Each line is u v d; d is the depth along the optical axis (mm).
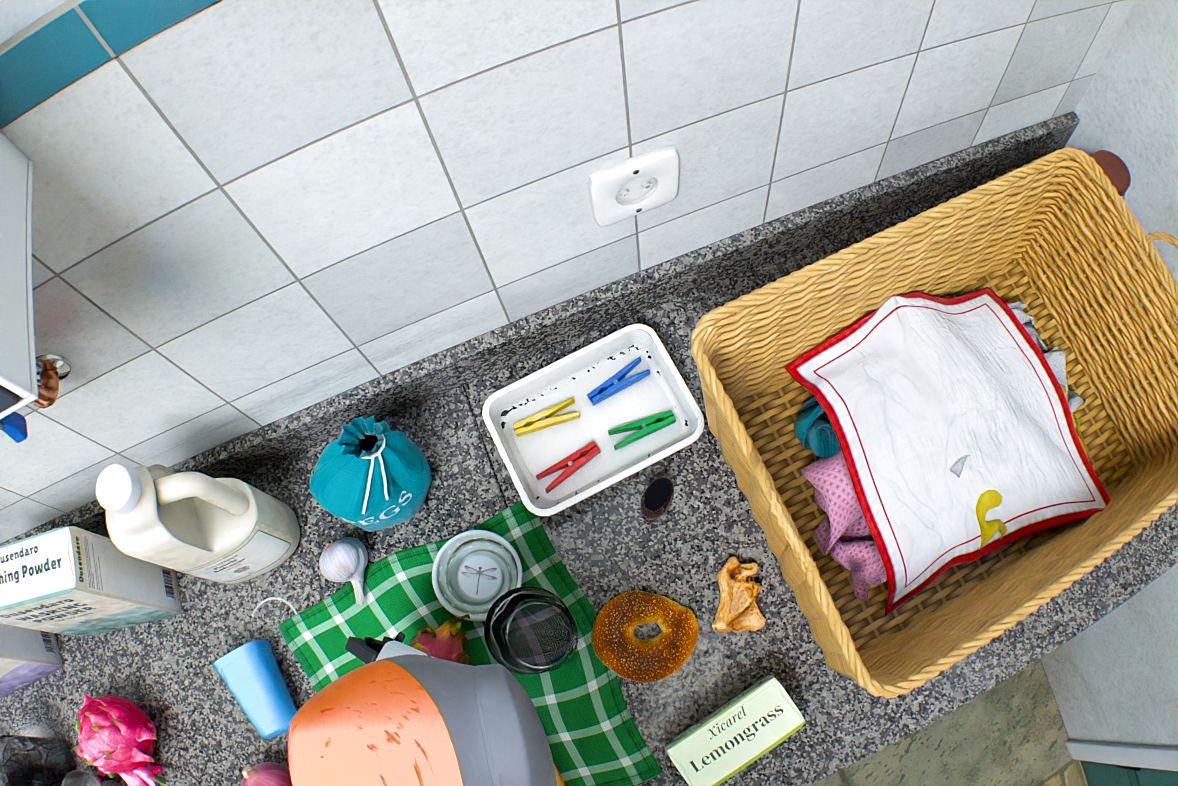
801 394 900
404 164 602
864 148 832
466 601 861
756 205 865
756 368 850
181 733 847
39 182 451
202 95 459
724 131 717
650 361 935
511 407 933
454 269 762
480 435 935
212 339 703
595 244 818
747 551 857
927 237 765
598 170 704
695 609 843
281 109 501
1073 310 850
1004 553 811
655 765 790
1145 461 798
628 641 813
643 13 545
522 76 563
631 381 920
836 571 831
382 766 432
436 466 927
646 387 927
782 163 803
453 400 951
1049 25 715
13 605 698
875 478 797
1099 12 716
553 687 831
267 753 832
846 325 849
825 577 830
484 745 467
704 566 857
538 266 815
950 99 796
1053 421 799
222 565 817
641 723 809
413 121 564
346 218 632
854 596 819
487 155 631
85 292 568
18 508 823
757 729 728
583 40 551
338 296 726
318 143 544
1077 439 789
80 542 731
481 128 599
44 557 712
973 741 1523
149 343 666
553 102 602
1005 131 910
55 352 614
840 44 650
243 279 646
